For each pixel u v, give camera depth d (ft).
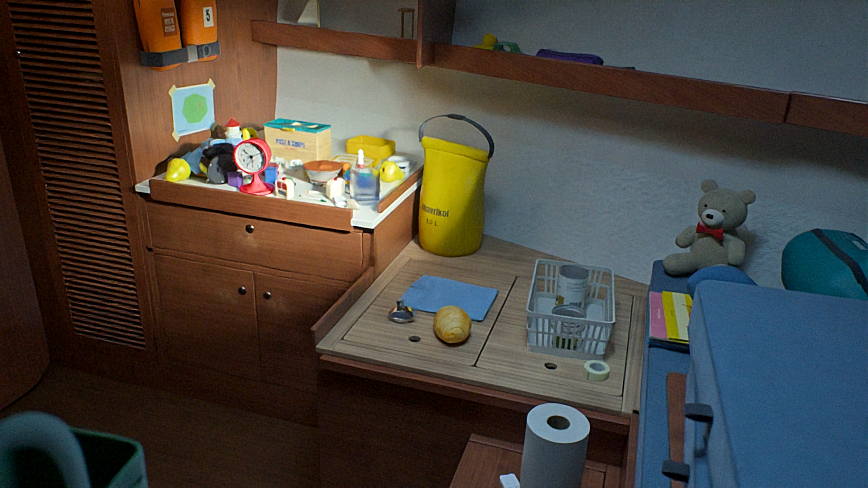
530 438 3.959
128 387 7.644
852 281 4.488
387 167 6.817
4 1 6.258
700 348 3.487
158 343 7.346
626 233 6.518
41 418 1.669
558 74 6.133
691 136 6.108
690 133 6.108
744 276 4.712
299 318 6.640
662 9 6.110
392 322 5.557
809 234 5.190
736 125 5.865
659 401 4.166
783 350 3.200
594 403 4.670
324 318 5.290
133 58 6.304
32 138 6.779
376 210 6.205
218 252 6.628
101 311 7.441
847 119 4.928
